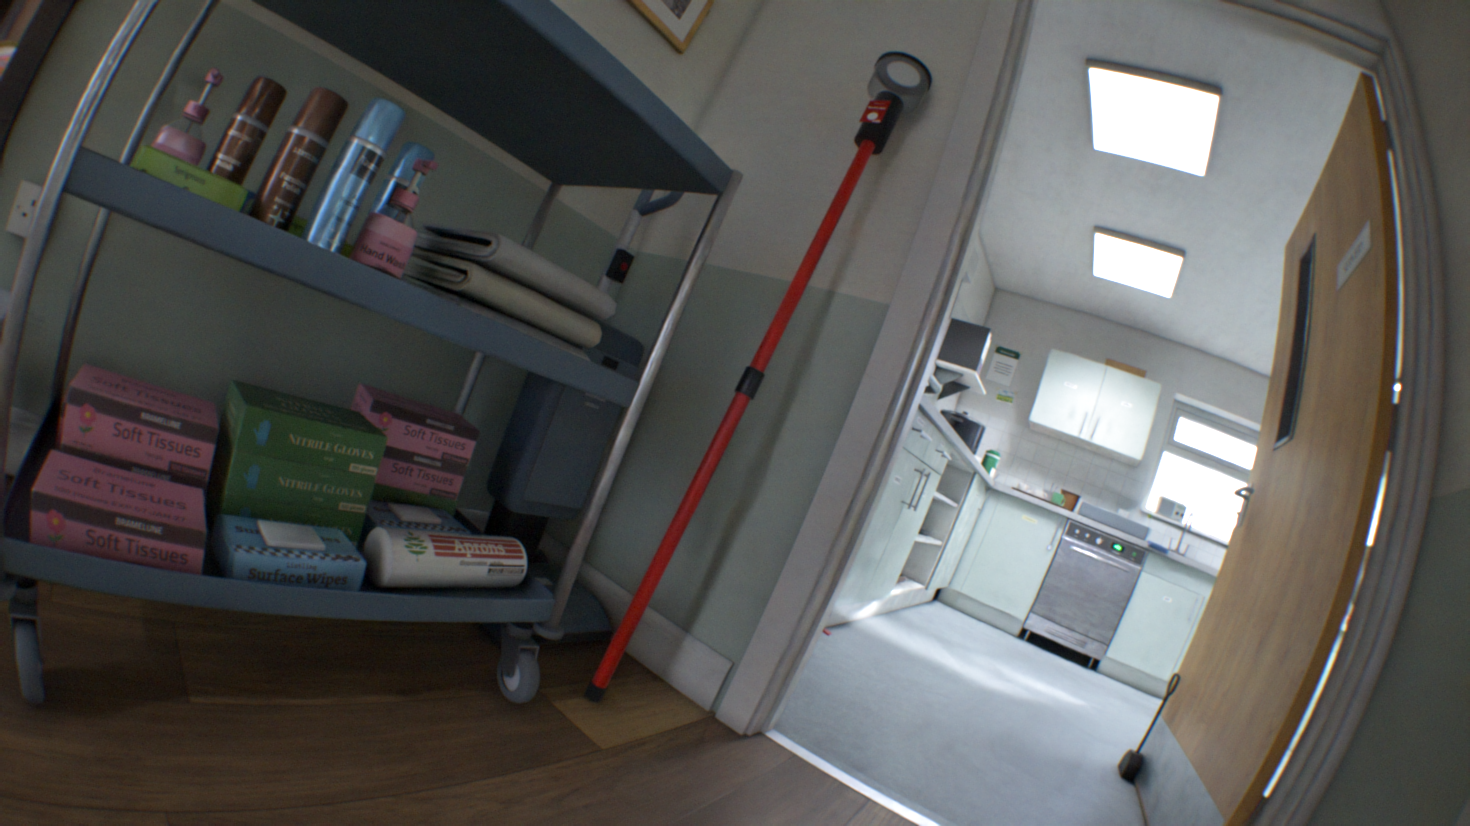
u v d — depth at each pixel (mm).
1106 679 2971
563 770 747
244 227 399
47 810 168
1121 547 3157
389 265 618
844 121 1282
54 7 271
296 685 614
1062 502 3793
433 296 589
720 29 1464
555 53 603
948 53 1166
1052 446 4073
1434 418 469
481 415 1336
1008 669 2455
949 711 1619
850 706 1423
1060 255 3481
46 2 250
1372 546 595
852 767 1078
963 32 1154
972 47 1134
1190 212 2261
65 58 349
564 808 662
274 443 622
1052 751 1483
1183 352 3605
